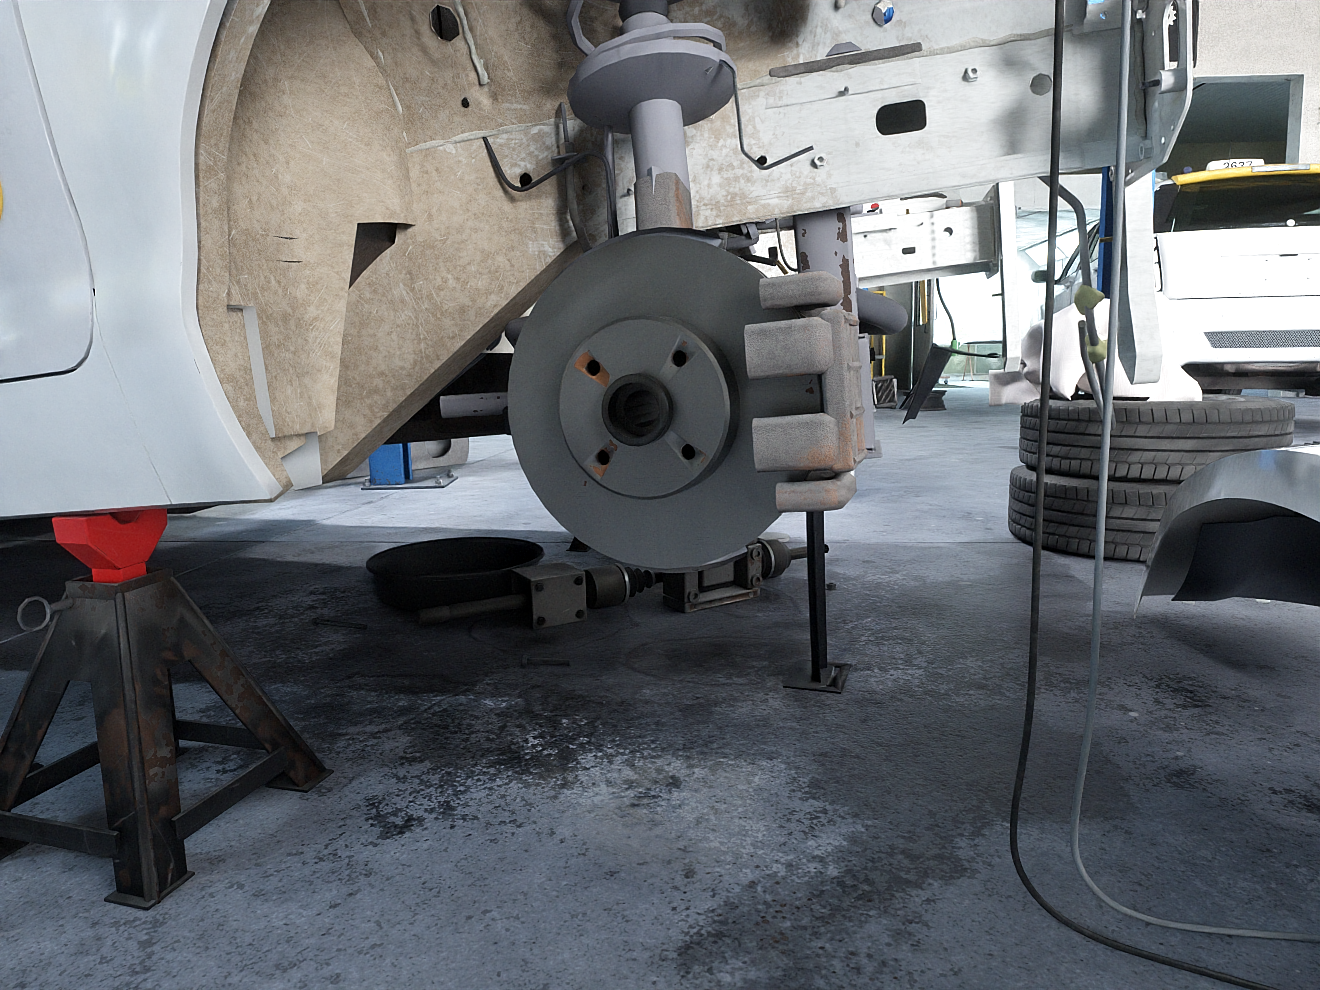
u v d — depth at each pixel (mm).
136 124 625
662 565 686
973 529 2321
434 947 687
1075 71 765
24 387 735
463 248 942
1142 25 740
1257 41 8281
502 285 938
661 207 710
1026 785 926
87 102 638
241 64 660
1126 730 1053
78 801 930
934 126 804
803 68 818
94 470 758
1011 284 1618
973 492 2956
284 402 837
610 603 1627
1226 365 4952
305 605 1716
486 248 935
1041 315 7508
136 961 670
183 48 595
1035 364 2178
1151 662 1284
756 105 839
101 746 790
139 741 784
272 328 825
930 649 1373
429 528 2520
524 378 702
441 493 3222
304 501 3102
